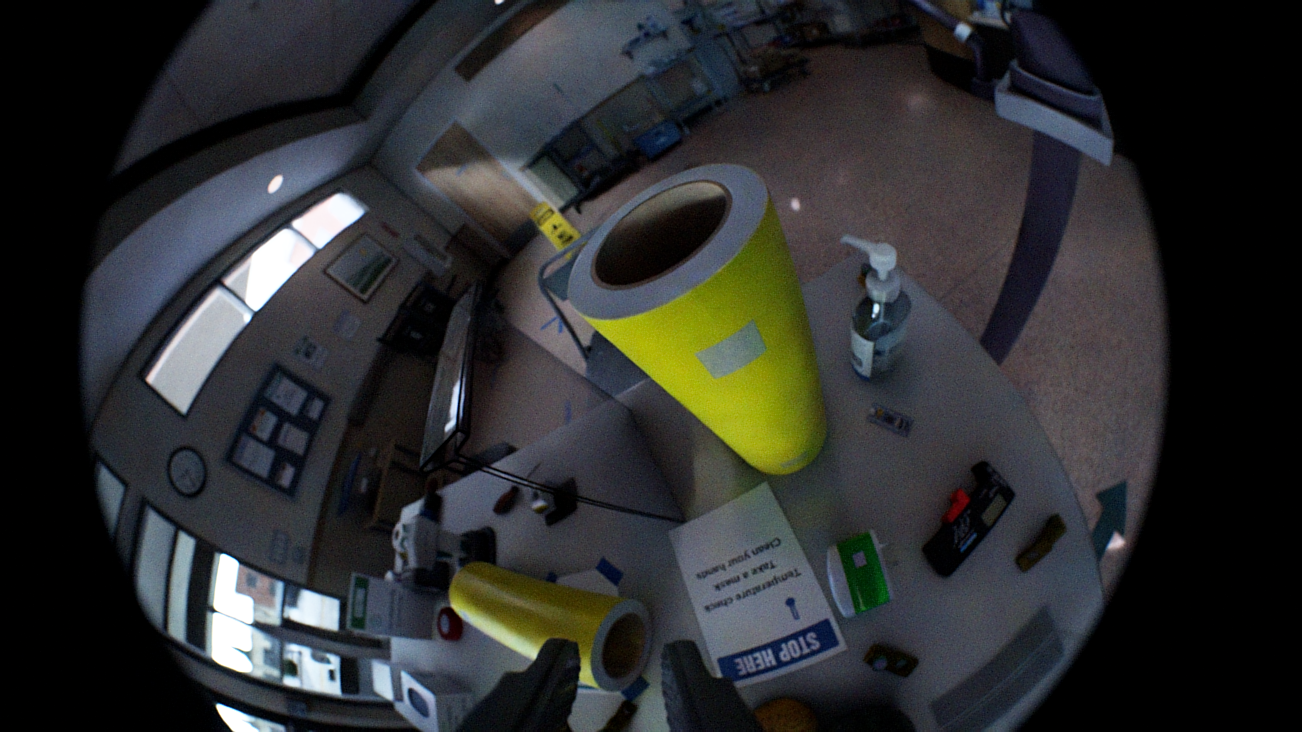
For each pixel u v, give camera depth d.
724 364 0.138
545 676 0.051
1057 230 0.129
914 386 0.255
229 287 1.077
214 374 0.852
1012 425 0.151
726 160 2.309
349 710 0.482
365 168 2.898
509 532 0.506
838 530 0.238
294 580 0.822
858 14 1.758
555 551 0.427
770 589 0.242
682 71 2.981
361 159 2.676
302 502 1.160
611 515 0.411
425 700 0.259
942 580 0.138
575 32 2.461
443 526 0.646
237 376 1.029
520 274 3.794
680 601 0.288
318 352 1.738
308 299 1.782
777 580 0.244
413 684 0.293
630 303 0.122
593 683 0.191
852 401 0.299
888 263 0.178
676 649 0.071
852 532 0.228
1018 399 0.154
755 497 0.312
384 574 1.381
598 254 0.167
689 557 0.314
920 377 0.254
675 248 0.196
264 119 0.840
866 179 1.285
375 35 1.320
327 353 1.813
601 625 0.229
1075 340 0.299
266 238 1.466
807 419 0.216
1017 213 0.578
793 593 0.226
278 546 0.852
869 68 1.853
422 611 0.475
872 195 1.215
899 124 1.281
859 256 0.378
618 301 0.128
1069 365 0.311
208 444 0.681
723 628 0.241
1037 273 0.205
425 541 0.416
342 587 1.073
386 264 2.767
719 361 0.136
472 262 4.293
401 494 1.868
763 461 0.268
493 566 0.396
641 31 2.462
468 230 4.151
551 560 0.421
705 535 0.320
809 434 0.238
